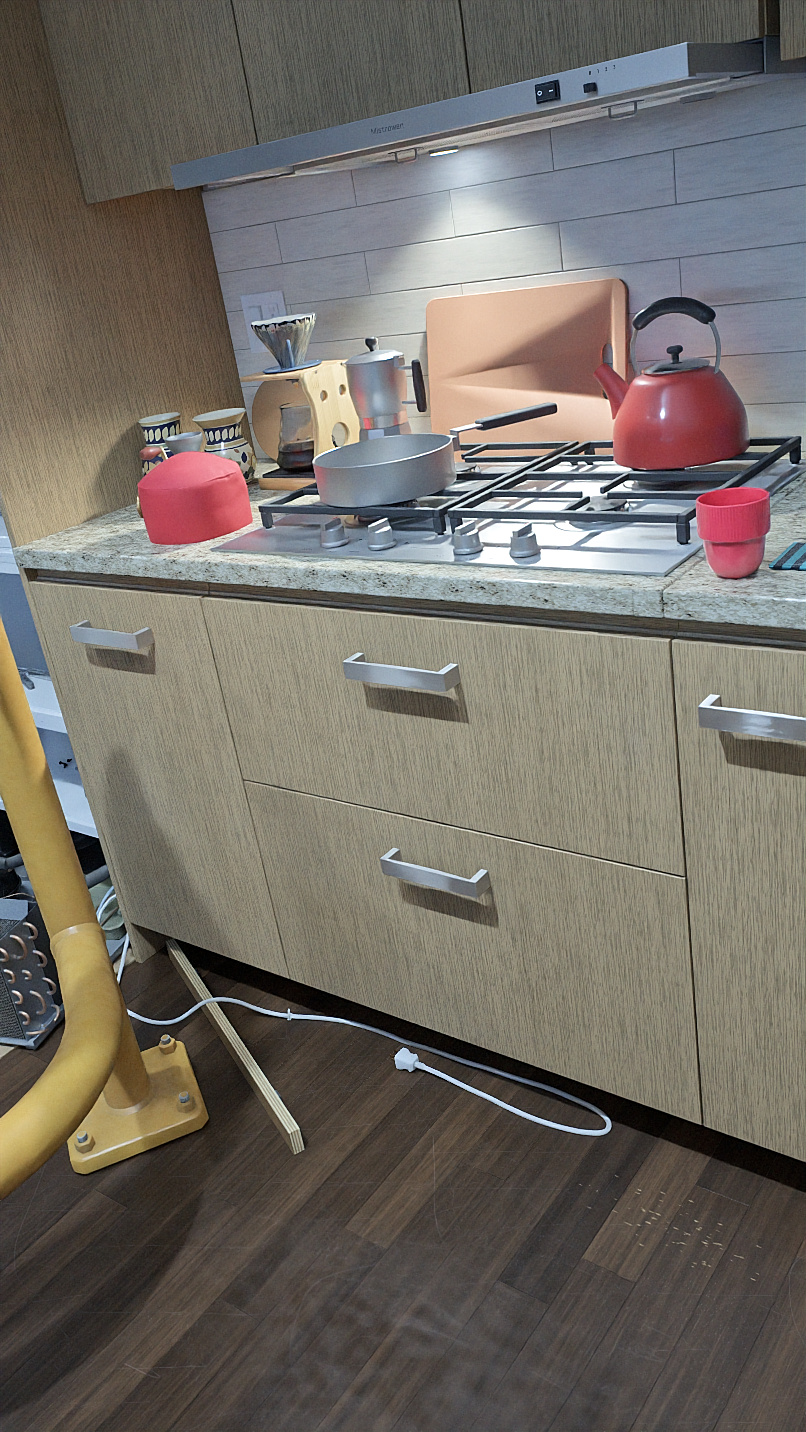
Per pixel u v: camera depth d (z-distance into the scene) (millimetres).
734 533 1260
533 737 1526
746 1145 1725
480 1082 1937
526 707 1512
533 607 1422
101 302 2140
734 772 1363
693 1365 1422
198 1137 1922
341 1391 1463
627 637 1376
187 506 1839
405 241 2062
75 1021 1597
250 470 2199
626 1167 1722
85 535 2055
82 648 2072
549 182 1859
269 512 1839
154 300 2236
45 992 2255
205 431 2175
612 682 1415
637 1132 1782
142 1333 1588
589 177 1817
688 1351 1439
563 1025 1722
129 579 1946
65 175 2047
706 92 1604
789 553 1338
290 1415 1444
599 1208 1661
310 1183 1791
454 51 1559
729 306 1770
